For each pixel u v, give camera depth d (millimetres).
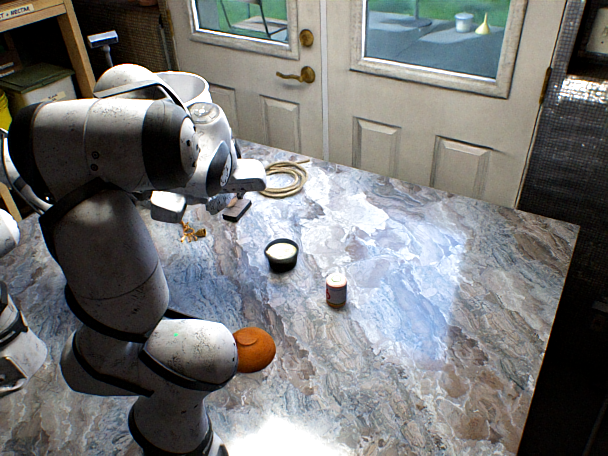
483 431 1016
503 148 1718
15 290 1393
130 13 2297
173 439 817
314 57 1927
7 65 2481
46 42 2742
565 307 1879
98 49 2538
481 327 1226
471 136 1756
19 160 585
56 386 1141
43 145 576
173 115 584
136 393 730
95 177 581
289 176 1800
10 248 1037
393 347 1190
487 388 1093
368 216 1596
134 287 612
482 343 1189
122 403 1100
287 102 2130
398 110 1855
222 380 742
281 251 1419
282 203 1670
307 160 1865
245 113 2280
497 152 1737
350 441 1011
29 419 1078
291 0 1836
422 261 1421
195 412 812
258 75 2121
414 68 1734
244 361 1138
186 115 606
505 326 1226
